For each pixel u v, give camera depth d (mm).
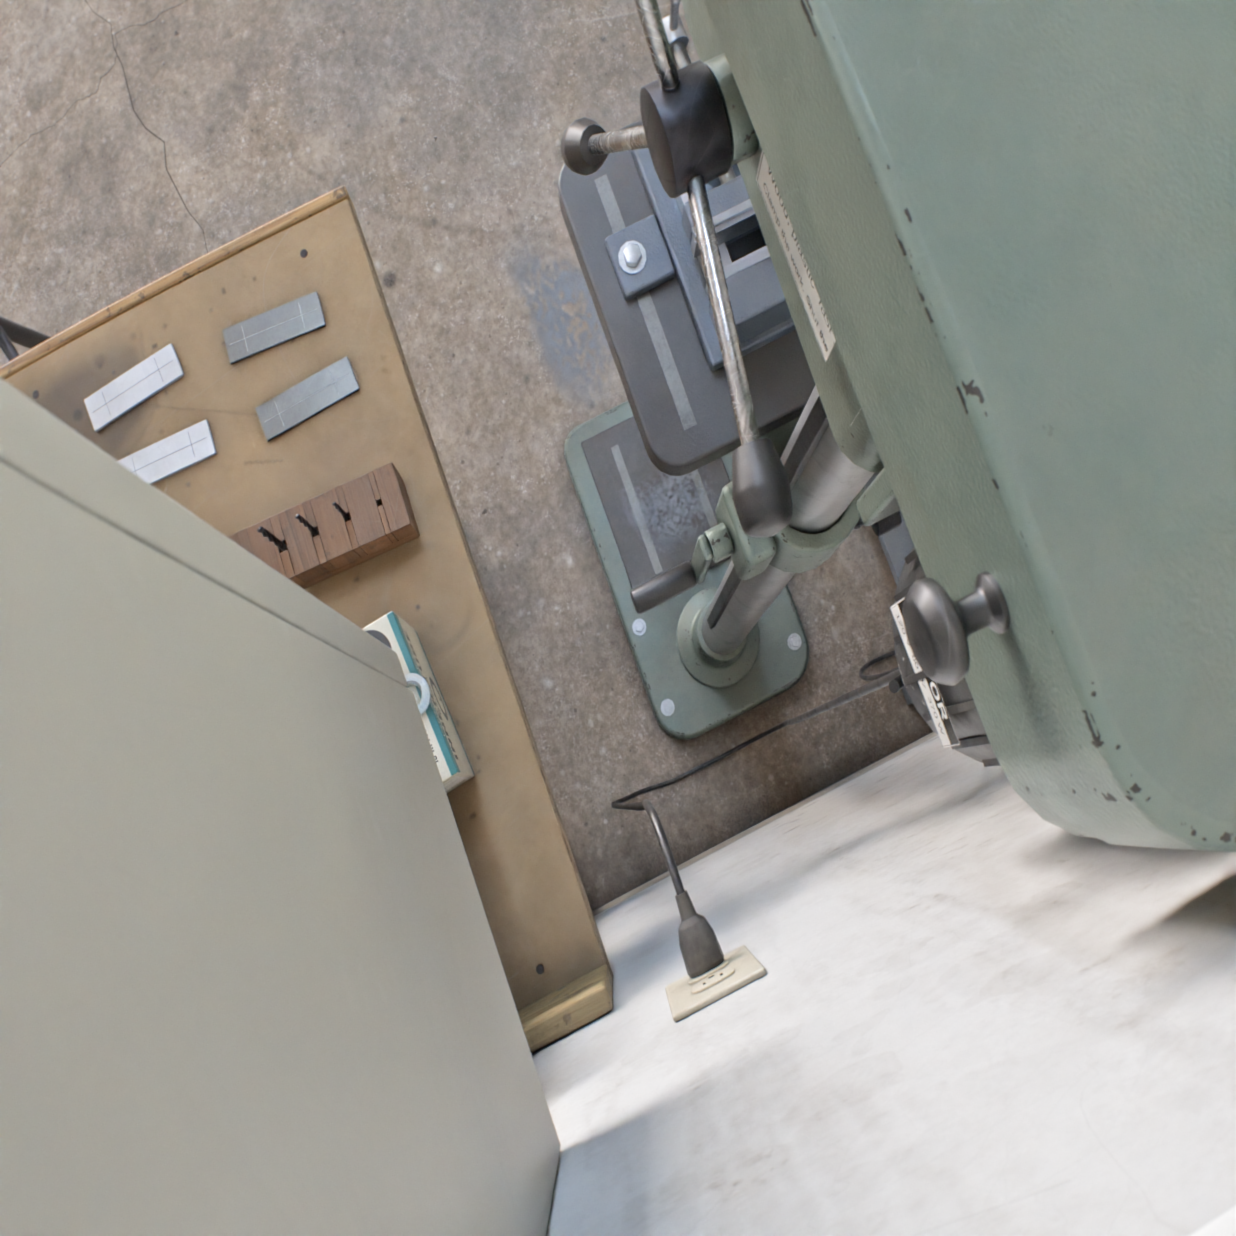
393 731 492
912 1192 328
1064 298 358
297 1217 209
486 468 1959
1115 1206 260
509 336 1986
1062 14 370
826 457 798
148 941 188
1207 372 356
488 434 1966
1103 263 360
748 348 930
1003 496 355
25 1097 135
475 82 2041
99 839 183
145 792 208
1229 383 355
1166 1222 241
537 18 2055
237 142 2028
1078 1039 371
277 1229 198
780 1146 419
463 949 481
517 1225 398
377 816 401
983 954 524
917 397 395
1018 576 363
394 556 1026
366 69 2044
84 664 200
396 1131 293
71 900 166
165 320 1052
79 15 2062
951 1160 335
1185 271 359
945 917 629
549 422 1968
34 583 190
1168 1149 271
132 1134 159
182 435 1034
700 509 1902
